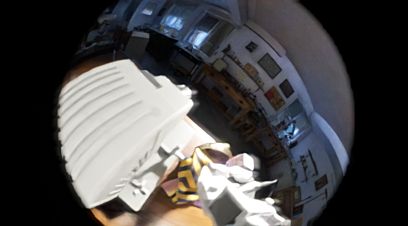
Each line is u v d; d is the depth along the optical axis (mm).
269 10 399
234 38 1690
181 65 2569
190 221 123
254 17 859
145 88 78
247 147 2449
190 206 155
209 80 2532
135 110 60
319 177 641
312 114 1552
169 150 165
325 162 689
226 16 1360
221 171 131
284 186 1376
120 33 569
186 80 2587
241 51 1822
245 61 1922
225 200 51
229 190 57
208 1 1033
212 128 1997
